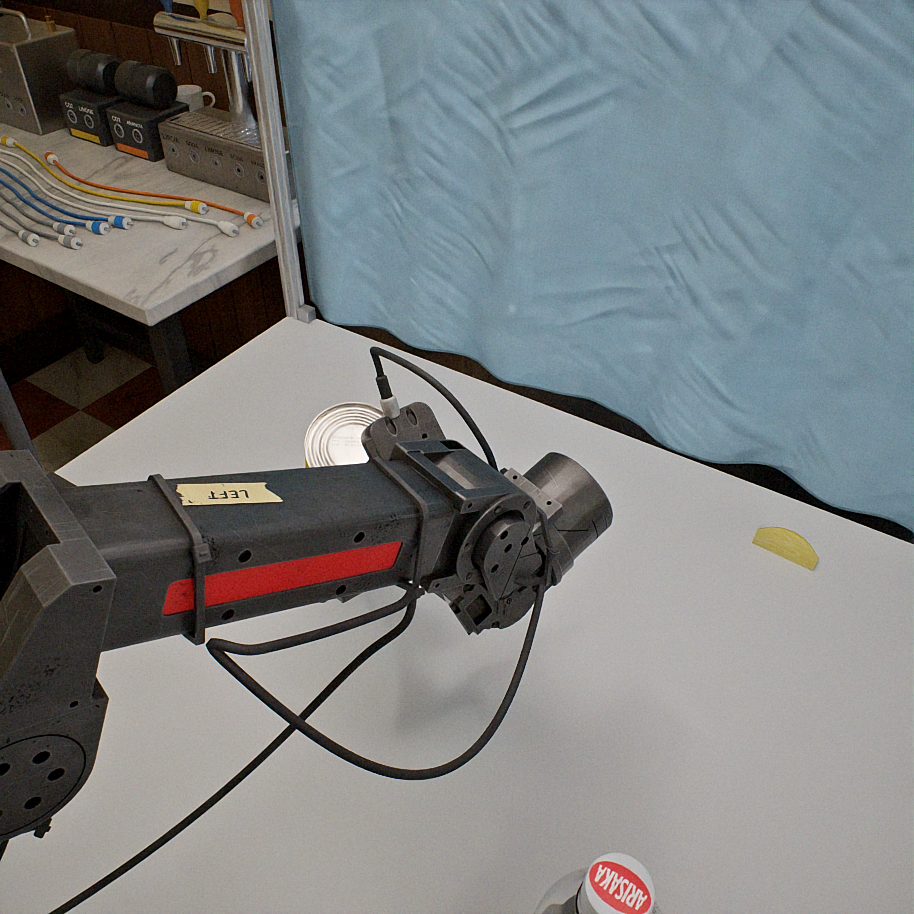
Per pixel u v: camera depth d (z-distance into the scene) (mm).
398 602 398
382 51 869
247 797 618
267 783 626
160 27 1214
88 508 305
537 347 972
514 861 584
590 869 368
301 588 364
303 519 352
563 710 676
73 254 1156
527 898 565
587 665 709
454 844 593
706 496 870
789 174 698
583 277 890
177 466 898
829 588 776
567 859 585
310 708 439
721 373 840
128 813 607
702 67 701
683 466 905
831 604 761
